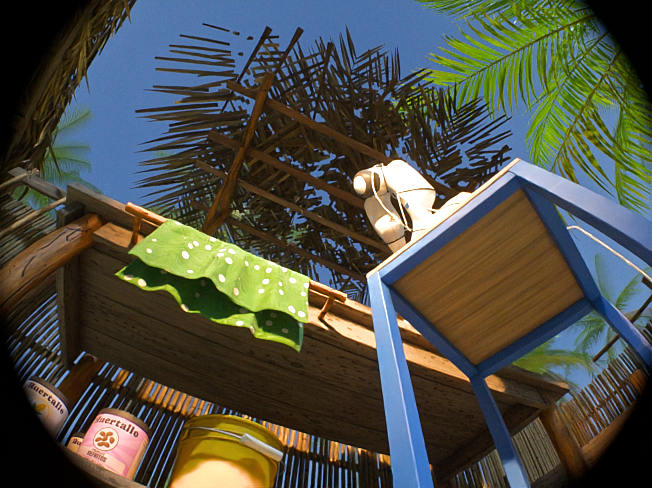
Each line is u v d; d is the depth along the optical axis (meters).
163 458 0.890
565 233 0.557
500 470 1.444
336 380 0.934
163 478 0.841
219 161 2.147
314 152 2.088
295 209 2.209
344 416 1.020
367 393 0.960
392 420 0.353
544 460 1.621
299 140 2.036
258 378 0.940
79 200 0.683
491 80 3.193
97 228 0.674
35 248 0.523
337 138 1.938
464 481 1.314
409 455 0.304
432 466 1.240
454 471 1.083
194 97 1.970
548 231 0.581
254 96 1.835
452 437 1.079
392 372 0.410
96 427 0.409
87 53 2.372
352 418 1.024
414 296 0.666
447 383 0.935
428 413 1.007
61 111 2.370
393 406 0.368
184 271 0.546
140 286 0.502
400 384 0.386
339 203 2.262
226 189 1.912
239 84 1.822
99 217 0.691
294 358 0.895
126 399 0.990
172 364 0.928
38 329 1.001
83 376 0.873
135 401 1.000
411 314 0.651
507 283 0.646
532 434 1.798
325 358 0.891
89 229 0.652
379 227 1.148
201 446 0.517
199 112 2.037
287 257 2.526
